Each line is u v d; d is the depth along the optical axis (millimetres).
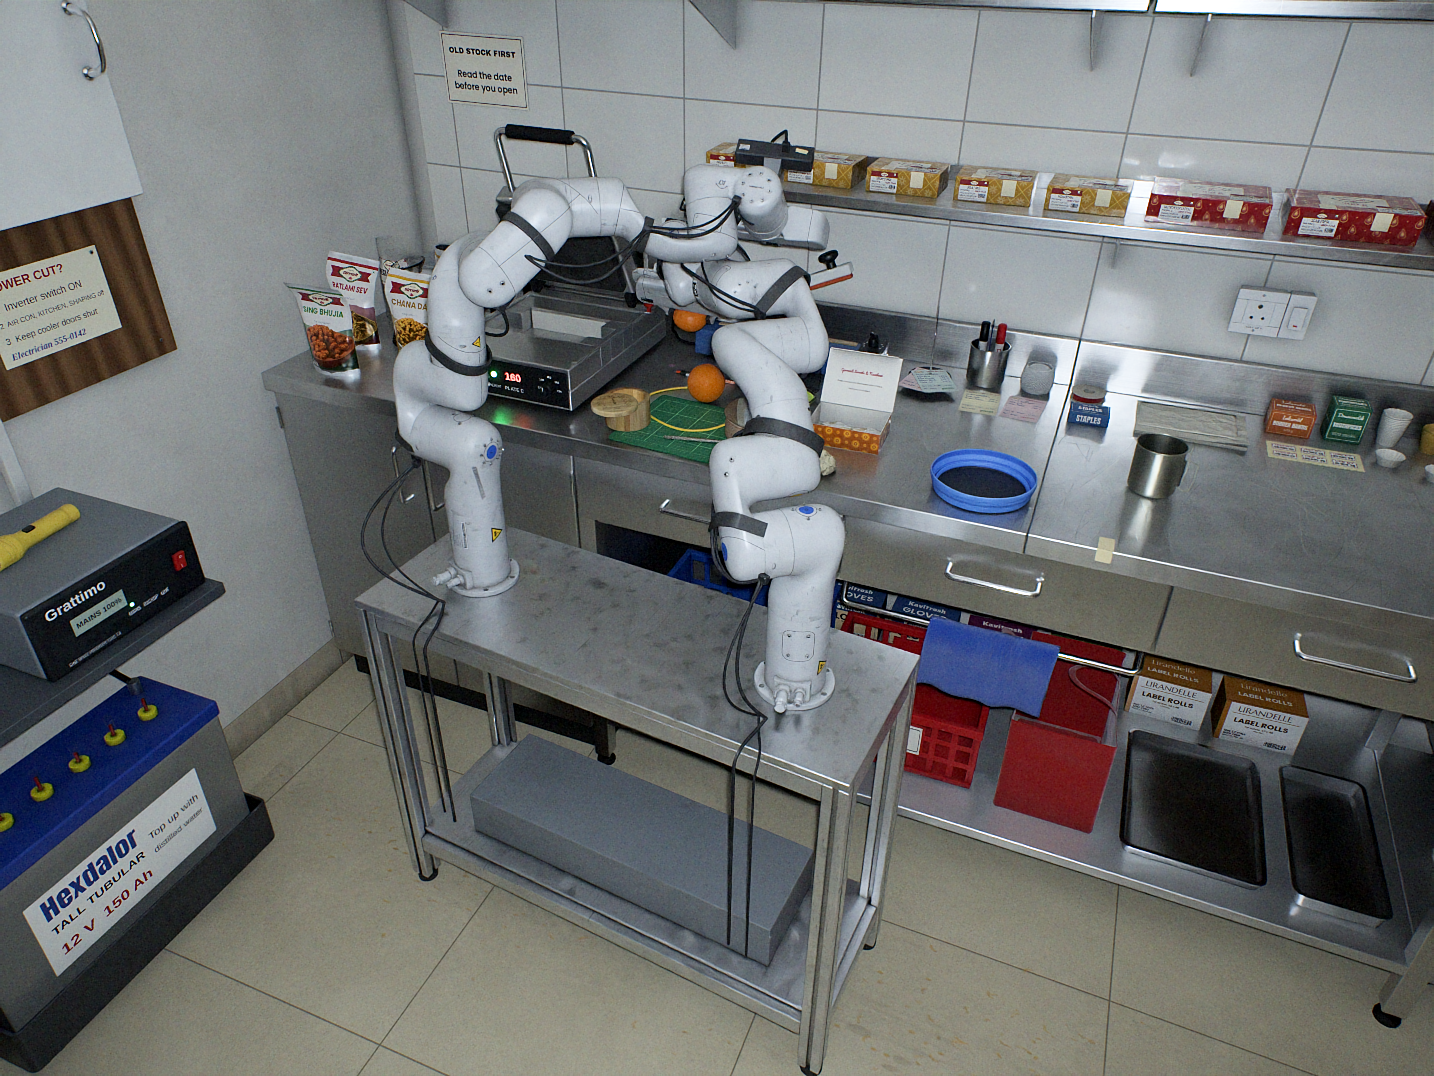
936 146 2015
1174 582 1578
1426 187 1751
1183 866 1950
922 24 1919
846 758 1421
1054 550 1630
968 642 1794
